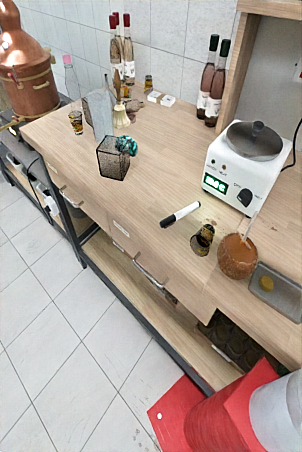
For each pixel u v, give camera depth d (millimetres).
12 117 1111
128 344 1205
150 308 1117
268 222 540
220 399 513
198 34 800
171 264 499
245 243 408
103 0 1009
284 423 294
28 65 1007
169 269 568
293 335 385
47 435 981
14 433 985
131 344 1205
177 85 965
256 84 717
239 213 558
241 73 686
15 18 963
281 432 304
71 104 926
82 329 1251
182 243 501
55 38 1406
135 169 663
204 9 747
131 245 668
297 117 684
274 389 331
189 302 583
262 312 408
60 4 1219
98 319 1284
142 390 1082
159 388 1087
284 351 371
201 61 841
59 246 1591
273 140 497
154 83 1045
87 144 744
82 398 1062
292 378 297
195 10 768
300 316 399
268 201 584
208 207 570
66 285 1410
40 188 1591
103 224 749
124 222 565
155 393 1075
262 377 431
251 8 522
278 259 477
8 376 1114
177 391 1070
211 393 921
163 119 852
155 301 1139
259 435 367
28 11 1465
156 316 1093
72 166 670
